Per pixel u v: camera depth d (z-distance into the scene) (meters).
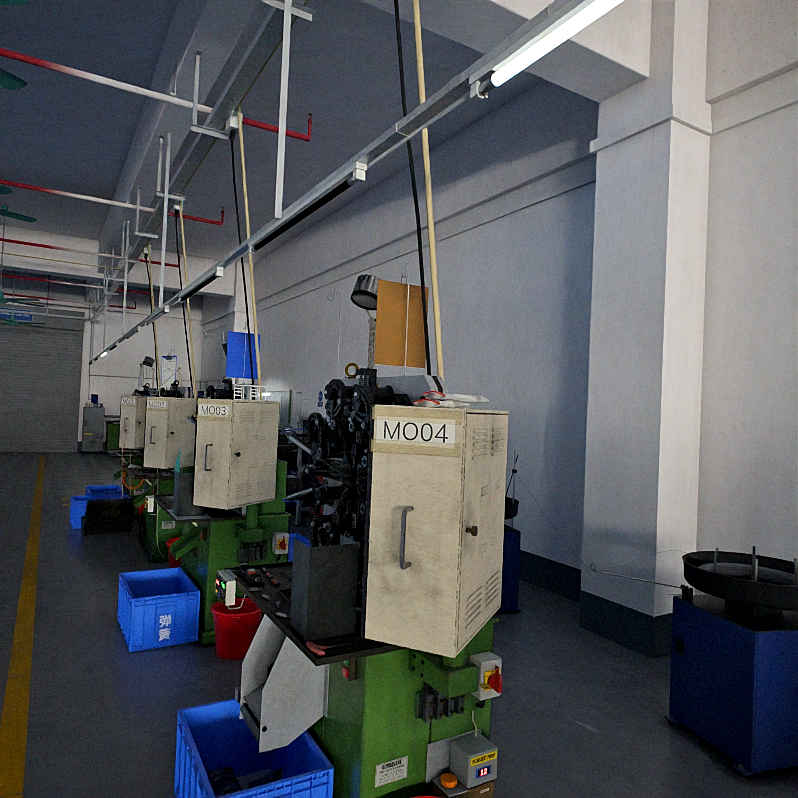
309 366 10.117
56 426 15.488
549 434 5.215
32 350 15.239
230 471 3.301
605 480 4.157
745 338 3.780
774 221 3.659
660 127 3.905
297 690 2.097
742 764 2.591
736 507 3.780
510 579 4.505
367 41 4.929
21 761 2.450
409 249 7.360
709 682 2.786
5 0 2.237
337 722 2.047
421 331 2.296
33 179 8.456
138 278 12.021
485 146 6.077
